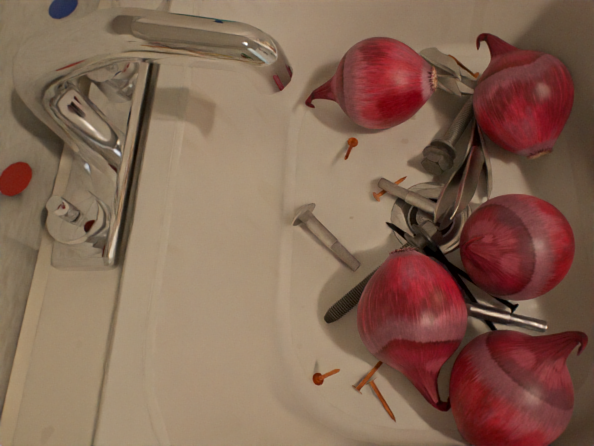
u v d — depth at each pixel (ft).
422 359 1.016
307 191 1.399
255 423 0.985
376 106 1.258
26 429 0.855
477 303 1.170
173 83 1.043
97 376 0.868
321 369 1.217
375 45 1.252
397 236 1.302
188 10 1.113
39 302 0.936
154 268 0.894
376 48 1.245
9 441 0.848
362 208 1.352
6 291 0.925
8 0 0.948
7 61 0.943
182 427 0.825
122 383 0.827
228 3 1.212
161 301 0.879
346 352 1.222
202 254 1.010
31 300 0.928
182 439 0.808
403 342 1.003
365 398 1.176
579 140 1.303
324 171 1.413
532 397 0.906
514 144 1.230
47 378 0.882
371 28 1.458
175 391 0.861
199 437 0.840
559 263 1.023
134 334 0.855
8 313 0.927
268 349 1.199
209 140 1.083
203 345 0.972
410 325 0.995
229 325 1.070
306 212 1.312
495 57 1.255
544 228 1.019
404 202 1.333
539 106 1.154
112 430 0.802
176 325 0.909
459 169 1.268
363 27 1.455
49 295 0.942
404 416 1.147
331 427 1.148
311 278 1.305
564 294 1.184
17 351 0.892
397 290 1.027
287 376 1.209
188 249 0.969
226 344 1.044
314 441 1.050
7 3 0.946
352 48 1.290
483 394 0.938
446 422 1.127
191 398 0.885
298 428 1.077
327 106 1.490
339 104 1.354
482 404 0.938
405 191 1.299
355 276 1.287
